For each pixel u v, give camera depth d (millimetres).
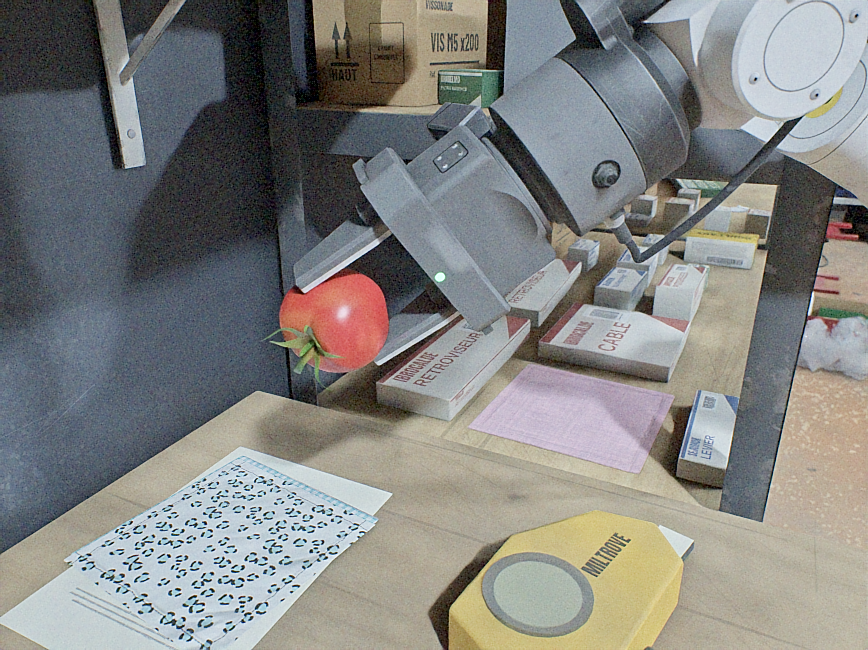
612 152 337
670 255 1389
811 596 481
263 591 481
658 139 339
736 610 469
